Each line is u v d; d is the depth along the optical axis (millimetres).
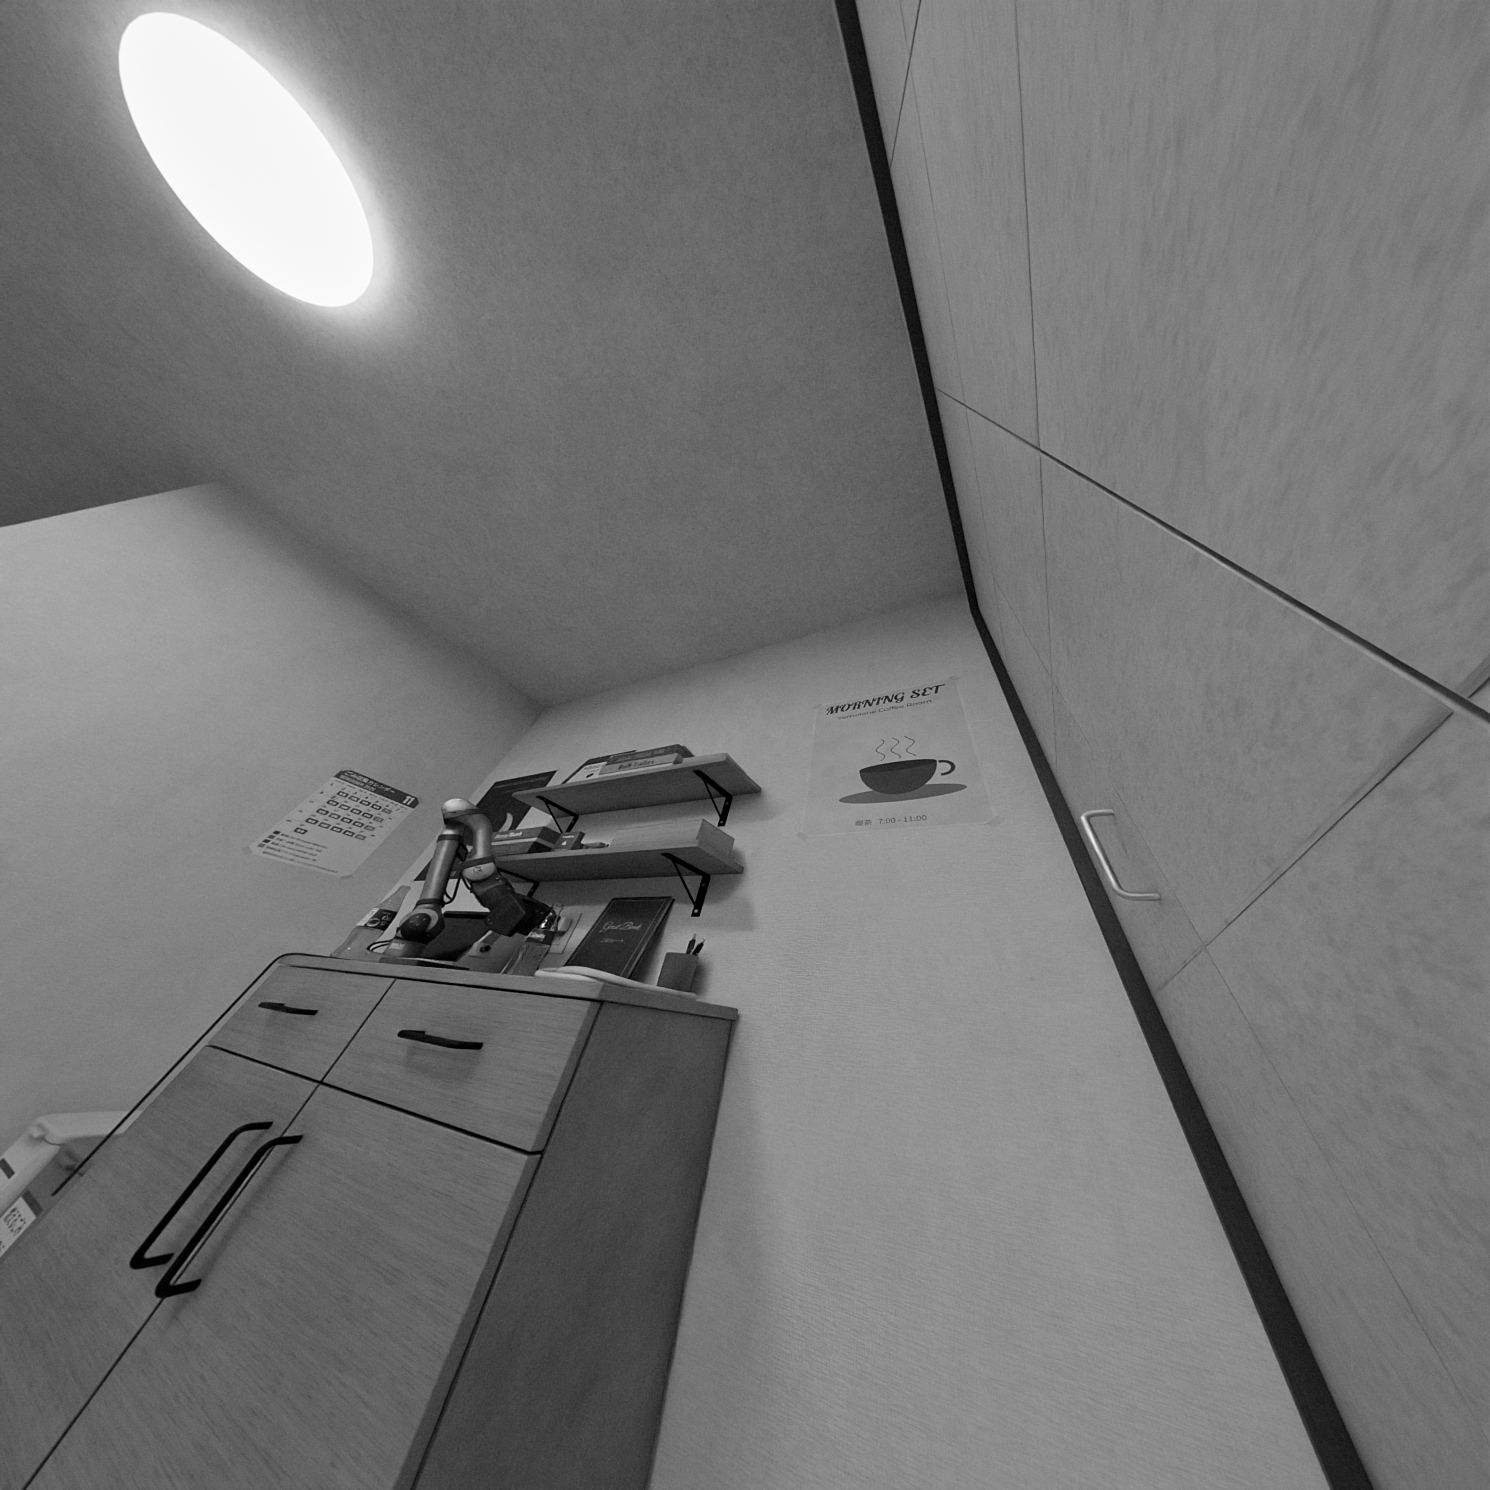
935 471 1251
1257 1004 283
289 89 827
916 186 564
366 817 1632
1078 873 720
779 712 1467
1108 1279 446
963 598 1530
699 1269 570
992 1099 577
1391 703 136
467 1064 555
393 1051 620
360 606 1790
